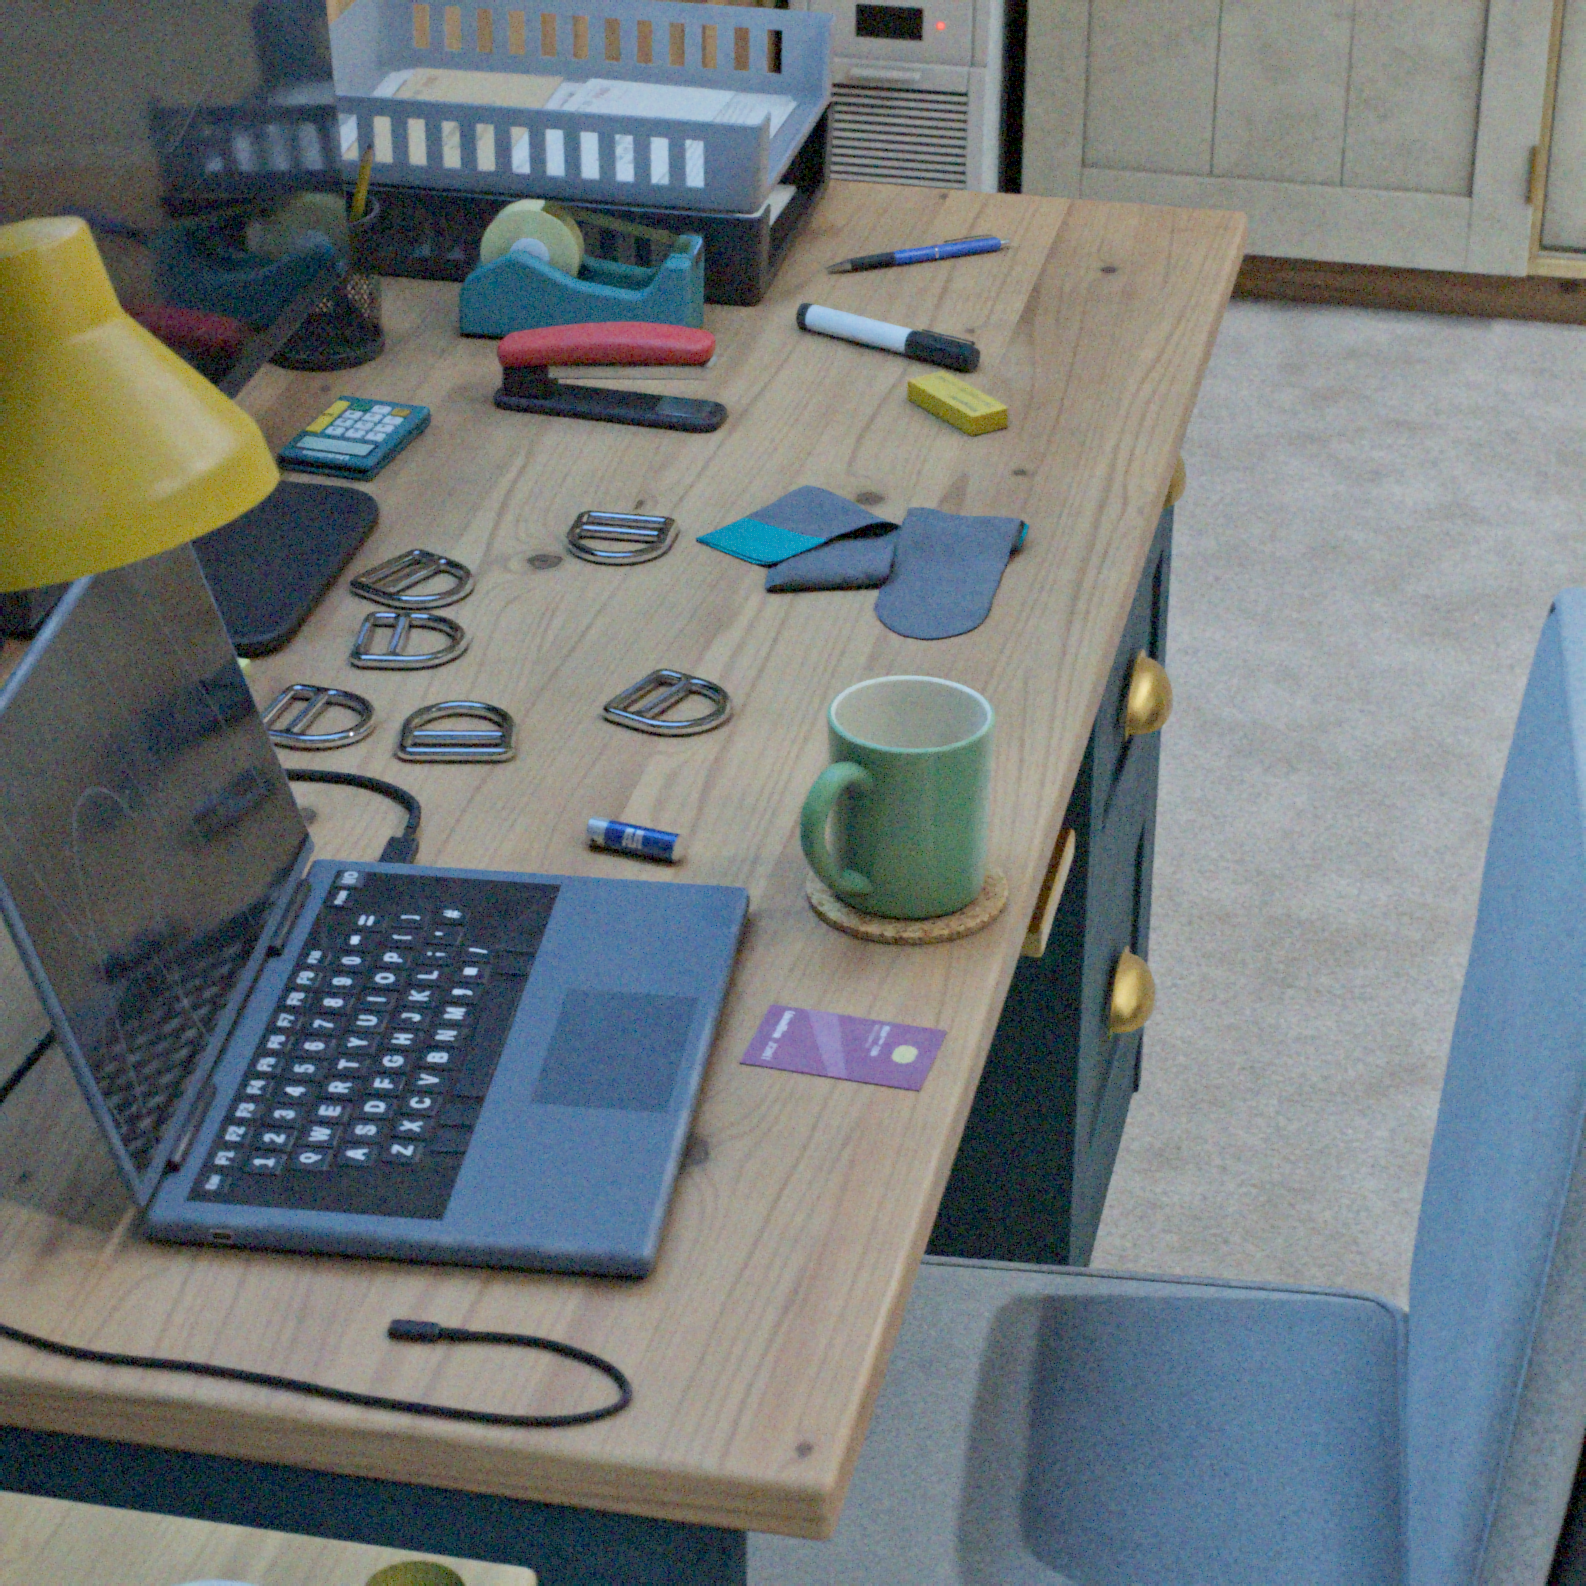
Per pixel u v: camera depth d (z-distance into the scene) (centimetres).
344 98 264.9
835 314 260.5
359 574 226.5
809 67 283.4
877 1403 205.7
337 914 190.4
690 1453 156.2
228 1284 166.1
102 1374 160.5
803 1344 162.7
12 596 200.2
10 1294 165.4
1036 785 206.0
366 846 199.7
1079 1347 209.2
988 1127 273.4
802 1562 192.6
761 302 267.0
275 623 219.5
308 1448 159.1
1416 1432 187.7
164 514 140.1
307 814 202.7
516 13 353.0
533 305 258.8
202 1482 161.8
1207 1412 203.2
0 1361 161.3
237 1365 161.1
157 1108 170.7
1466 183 456.4
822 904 193.7
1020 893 196.1
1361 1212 302.3
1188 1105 315.5
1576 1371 163.5
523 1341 162.3
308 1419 158.5
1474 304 467.5
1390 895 345.7
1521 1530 167.5
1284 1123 313.3
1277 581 402.7
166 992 174.2
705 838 200.7
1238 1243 298.6
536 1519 159.0
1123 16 455.8
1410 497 421.6
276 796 191.6
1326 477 426.1
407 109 264.3
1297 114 456.8
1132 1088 315.8
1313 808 359.7
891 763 187.8
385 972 185.4
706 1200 171.9
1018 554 231.4
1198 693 380.1
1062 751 209.4
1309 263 469.5
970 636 221.6
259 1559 150.3
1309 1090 317.6
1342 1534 195.0
